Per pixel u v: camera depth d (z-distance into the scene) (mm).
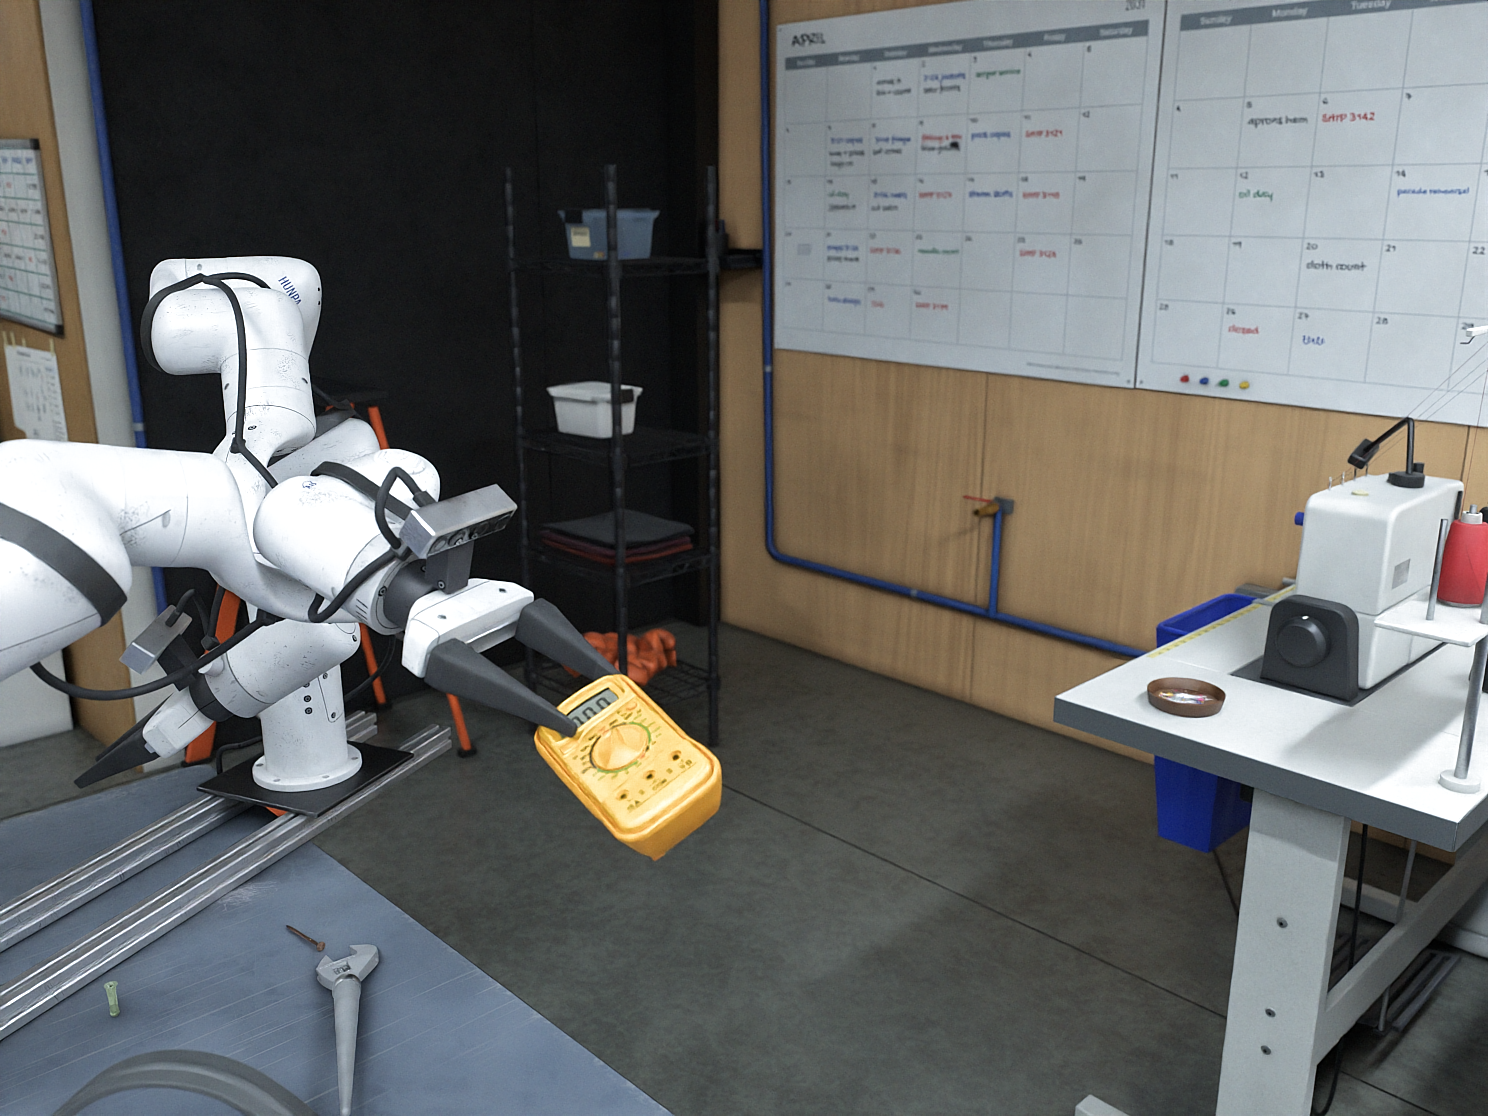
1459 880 2120
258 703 1211
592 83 3901
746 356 4204
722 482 4403
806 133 3832
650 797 790
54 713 3575
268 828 1423
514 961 2517
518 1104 1034
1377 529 1794
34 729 3547
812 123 3809
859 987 2434
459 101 3604
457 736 3569
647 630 4445
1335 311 2832
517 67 3712
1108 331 3238
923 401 3713
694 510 4383
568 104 3856
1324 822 1665
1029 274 3372
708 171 3102
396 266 3568
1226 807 2388
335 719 1521
